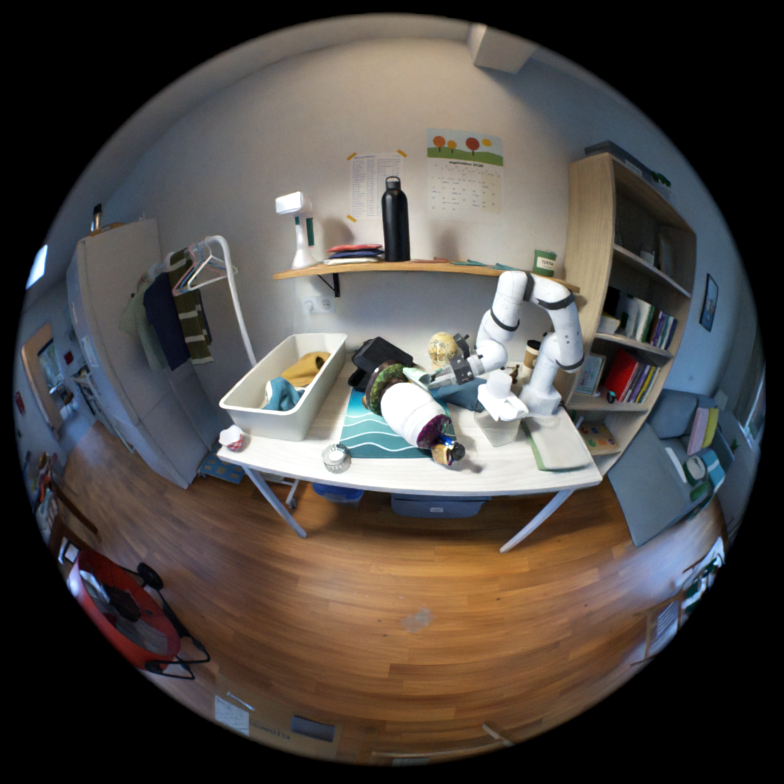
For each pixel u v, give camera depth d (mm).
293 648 546
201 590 668
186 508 1093
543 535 993
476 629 638
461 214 699
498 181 585
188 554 828
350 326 1043
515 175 552
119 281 561
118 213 502
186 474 1206
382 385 629
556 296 420
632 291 665
